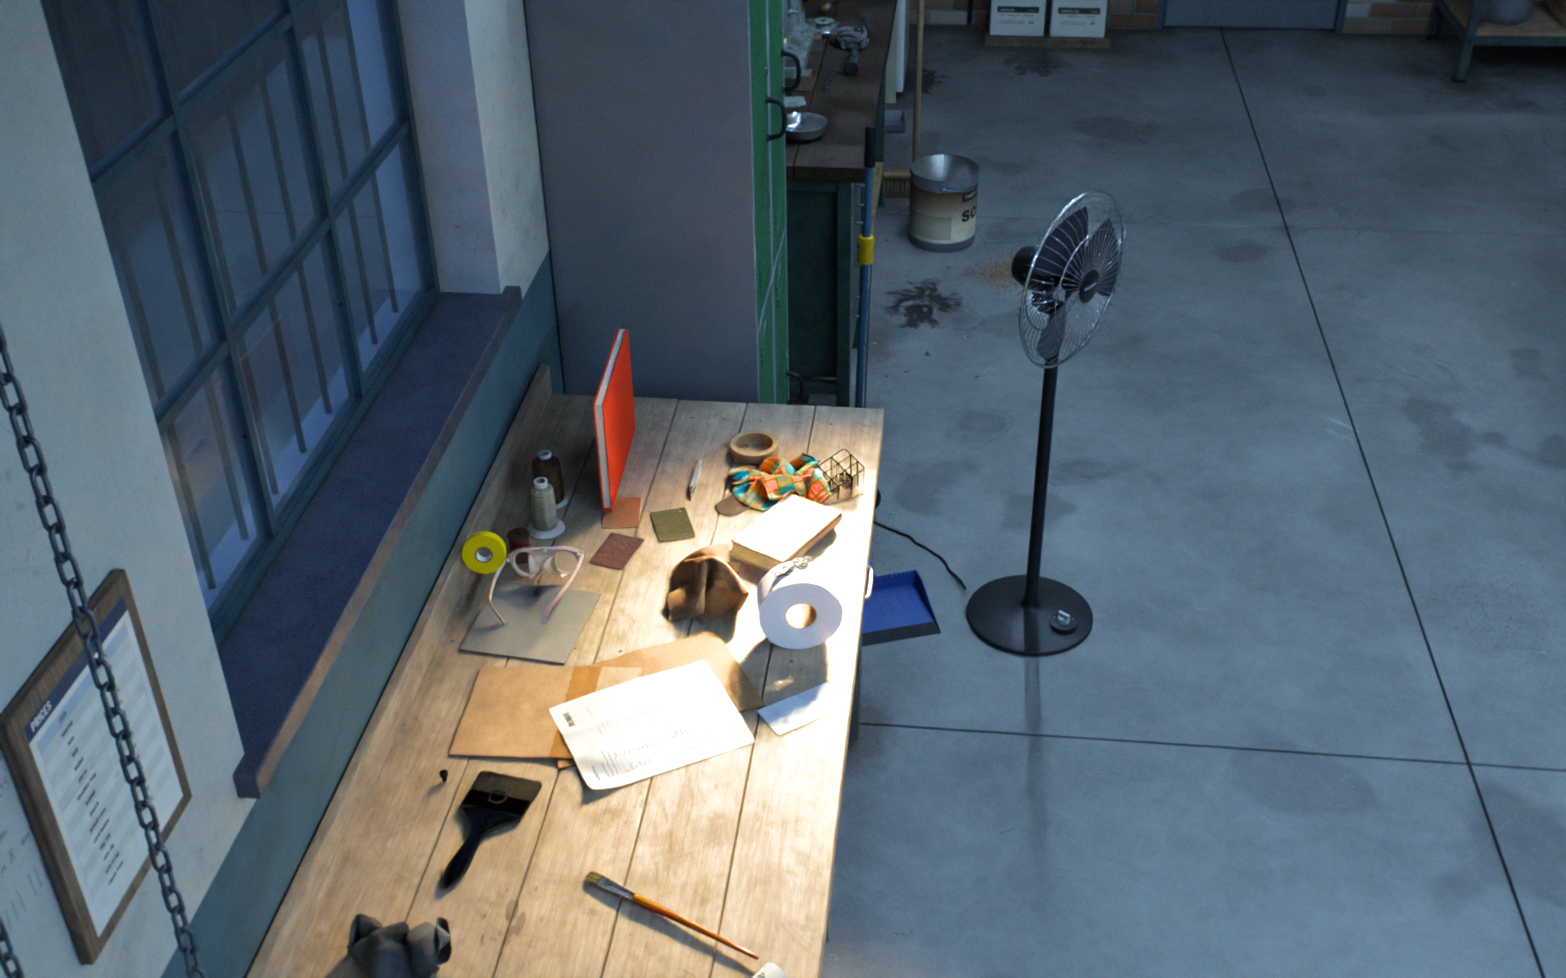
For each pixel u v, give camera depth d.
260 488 2.429
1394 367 5.325
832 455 3.335
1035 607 4.220
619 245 3.531
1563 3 7.511
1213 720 3.924
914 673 4.075
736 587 2.875
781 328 4.120
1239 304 5.702
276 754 2.152
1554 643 4.156
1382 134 6.973
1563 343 5.445
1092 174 6.658
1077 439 4.979
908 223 6.284
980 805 3.693
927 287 5.834
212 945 2.062
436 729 2.660
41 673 1.619
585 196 3.476
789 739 2.632
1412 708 3.955
